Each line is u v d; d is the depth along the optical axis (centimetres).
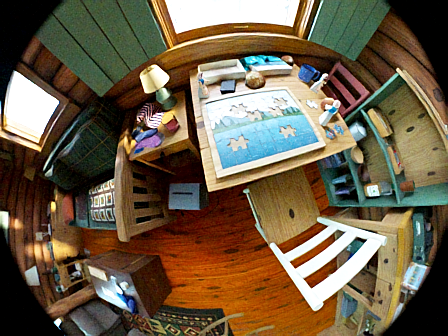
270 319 53.6
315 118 37.5
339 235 62.9
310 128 35.1
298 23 30.0
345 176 71.4
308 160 32.8
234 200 100.5
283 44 43.5
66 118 34.7
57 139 39.5
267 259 81.1
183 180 110.0
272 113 38.6
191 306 67.0
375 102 29.9
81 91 31.1
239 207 98.3
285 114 37.5
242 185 103.8
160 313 60.2
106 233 96.4
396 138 24.5
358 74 37.7
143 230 53.2
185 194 68.9
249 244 87.5
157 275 69.4
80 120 35.6
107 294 35.4
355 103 41.2
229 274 79.5
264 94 41.2
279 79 45.8
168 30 30.4
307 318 44.1
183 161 95.1
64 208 53.2
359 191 51.4
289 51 48.1
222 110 40.0
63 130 39.1
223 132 37.1
